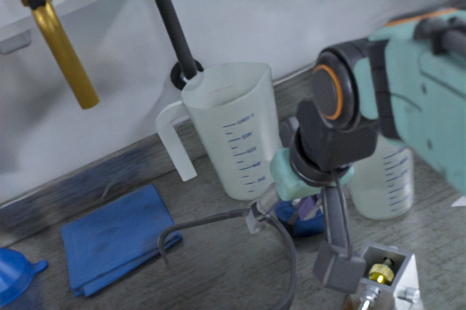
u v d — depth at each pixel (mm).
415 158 743
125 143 855
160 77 820
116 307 690
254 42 842
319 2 845
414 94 215
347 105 286
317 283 628
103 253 768
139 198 843
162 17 711
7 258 761
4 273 748
